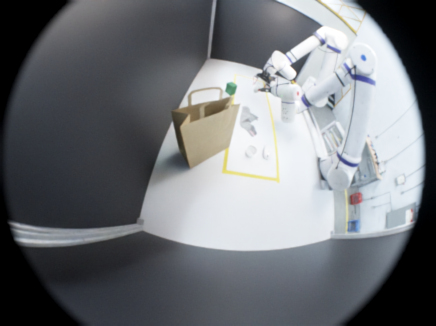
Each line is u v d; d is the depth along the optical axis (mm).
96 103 179
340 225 1227
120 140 307
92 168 207
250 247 473
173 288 136
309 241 477
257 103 896
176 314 69
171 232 478
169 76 506
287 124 837
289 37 719
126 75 241
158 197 540
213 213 535
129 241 286
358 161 298
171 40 369
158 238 430
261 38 857
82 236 132
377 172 842
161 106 533
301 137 800
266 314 68
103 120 218
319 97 475
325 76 541
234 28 818
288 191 608
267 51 989
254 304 101
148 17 172
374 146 1159
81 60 87
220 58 1225
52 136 84
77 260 71
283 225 524
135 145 399
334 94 2534
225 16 692
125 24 125
